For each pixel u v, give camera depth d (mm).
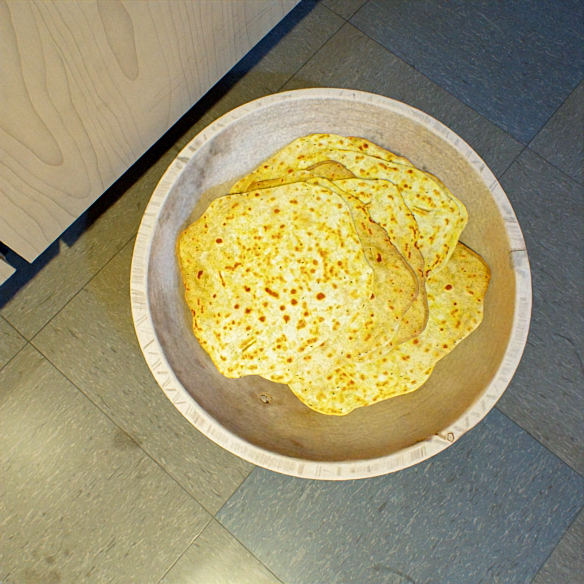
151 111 597
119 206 736
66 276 712
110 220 731
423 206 620
